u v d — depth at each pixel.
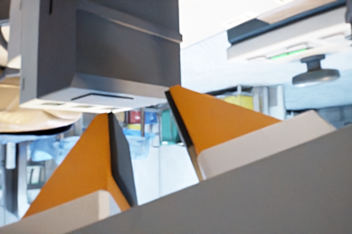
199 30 0.276
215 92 5.003
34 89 0.113
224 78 3.981
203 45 2.660
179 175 5.940
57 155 2.089
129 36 0.103
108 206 0.060
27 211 0.068
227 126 0.072
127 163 0.090
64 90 0.095
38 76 0.111
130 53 0.102
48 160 4.598
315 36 0.272
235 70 3.576
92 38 0.093
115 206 0.064
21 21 0.132
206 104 0.083
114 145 0.083
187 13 0.241
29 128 0.455
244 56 0.325
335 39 0.274
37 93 0.111
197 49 2.763
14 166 4.361
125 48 0.101
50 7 0.107
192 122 0.078
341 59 3.218
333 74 0.352
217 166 0.058
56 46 0.100
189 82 4.164
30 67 0.118
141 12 0.108
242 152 0.059
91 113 5.600
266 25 0.302
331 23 0.251
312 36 0.271
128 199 0.080
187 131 0.079
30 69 0.118
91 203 0.060
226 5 0.229
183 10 0.235
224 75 3.811
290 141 0.058
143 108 2.511
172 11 0.119
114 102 0.116
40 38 0.112
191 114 0.081
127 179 0.081
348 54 3.033
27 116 0.382
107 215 0.058
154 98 0.114
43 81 0.107
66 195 0.069
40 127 0.475
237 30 0.329
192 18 0.250
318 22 0.259
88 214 0.058
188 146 0.074
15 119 0.375
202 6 0.230
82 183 0.071
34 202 0.070
